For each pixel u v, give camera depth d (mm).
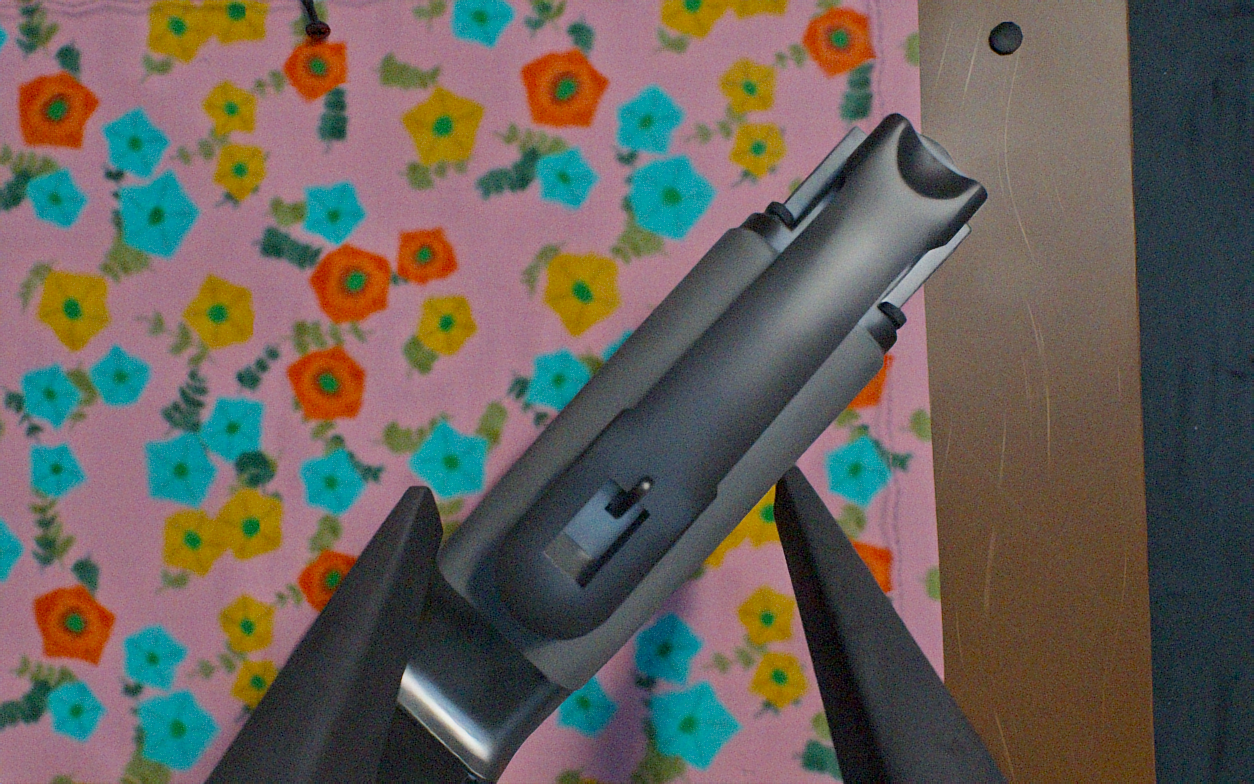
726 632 156
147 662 161
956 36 155
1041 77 154
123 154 162
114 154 162
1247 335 985
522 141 158
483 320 158
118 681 162
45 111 162
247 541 160
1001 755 155
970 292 155
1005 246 155
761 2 156
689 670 156
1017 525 154
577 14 158
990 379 155
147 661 161
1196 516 988
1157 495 990
